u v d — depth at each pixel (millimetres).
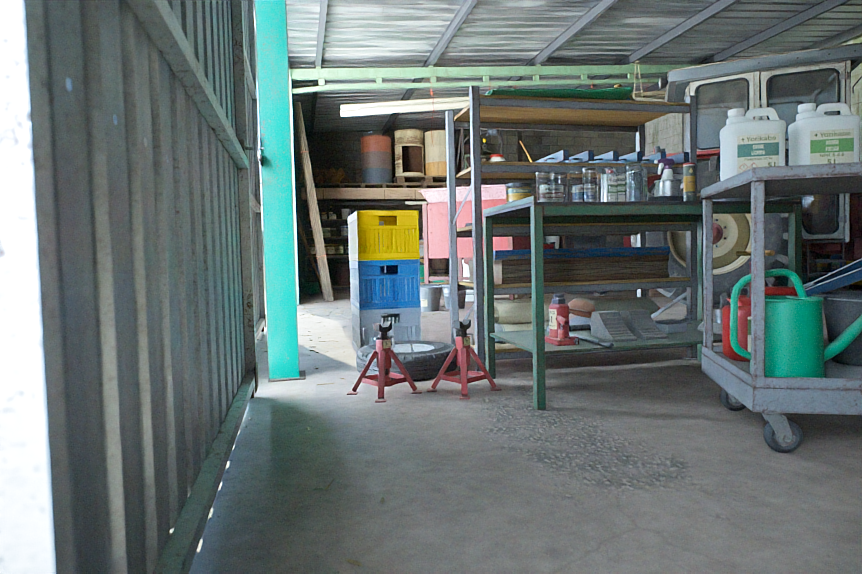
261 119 2726
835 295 1854
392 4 5938
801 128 1893
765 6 6878
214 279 1674
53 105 579
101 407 739
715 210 2289
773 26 7575
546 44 7562
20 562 444
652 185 5707
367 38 6819
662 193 2571
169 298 1063
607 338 2380
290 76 7169
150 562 912
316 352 3569
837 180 1614
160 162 1043
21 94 432
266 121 2731
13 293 436
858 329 1701
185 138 1274
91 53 723
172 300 1087
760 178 1563
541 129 3325
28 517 444
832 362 1906
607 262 2963
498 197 6405
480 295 2777
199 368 1373
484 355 2794
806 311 1639
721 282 5417
